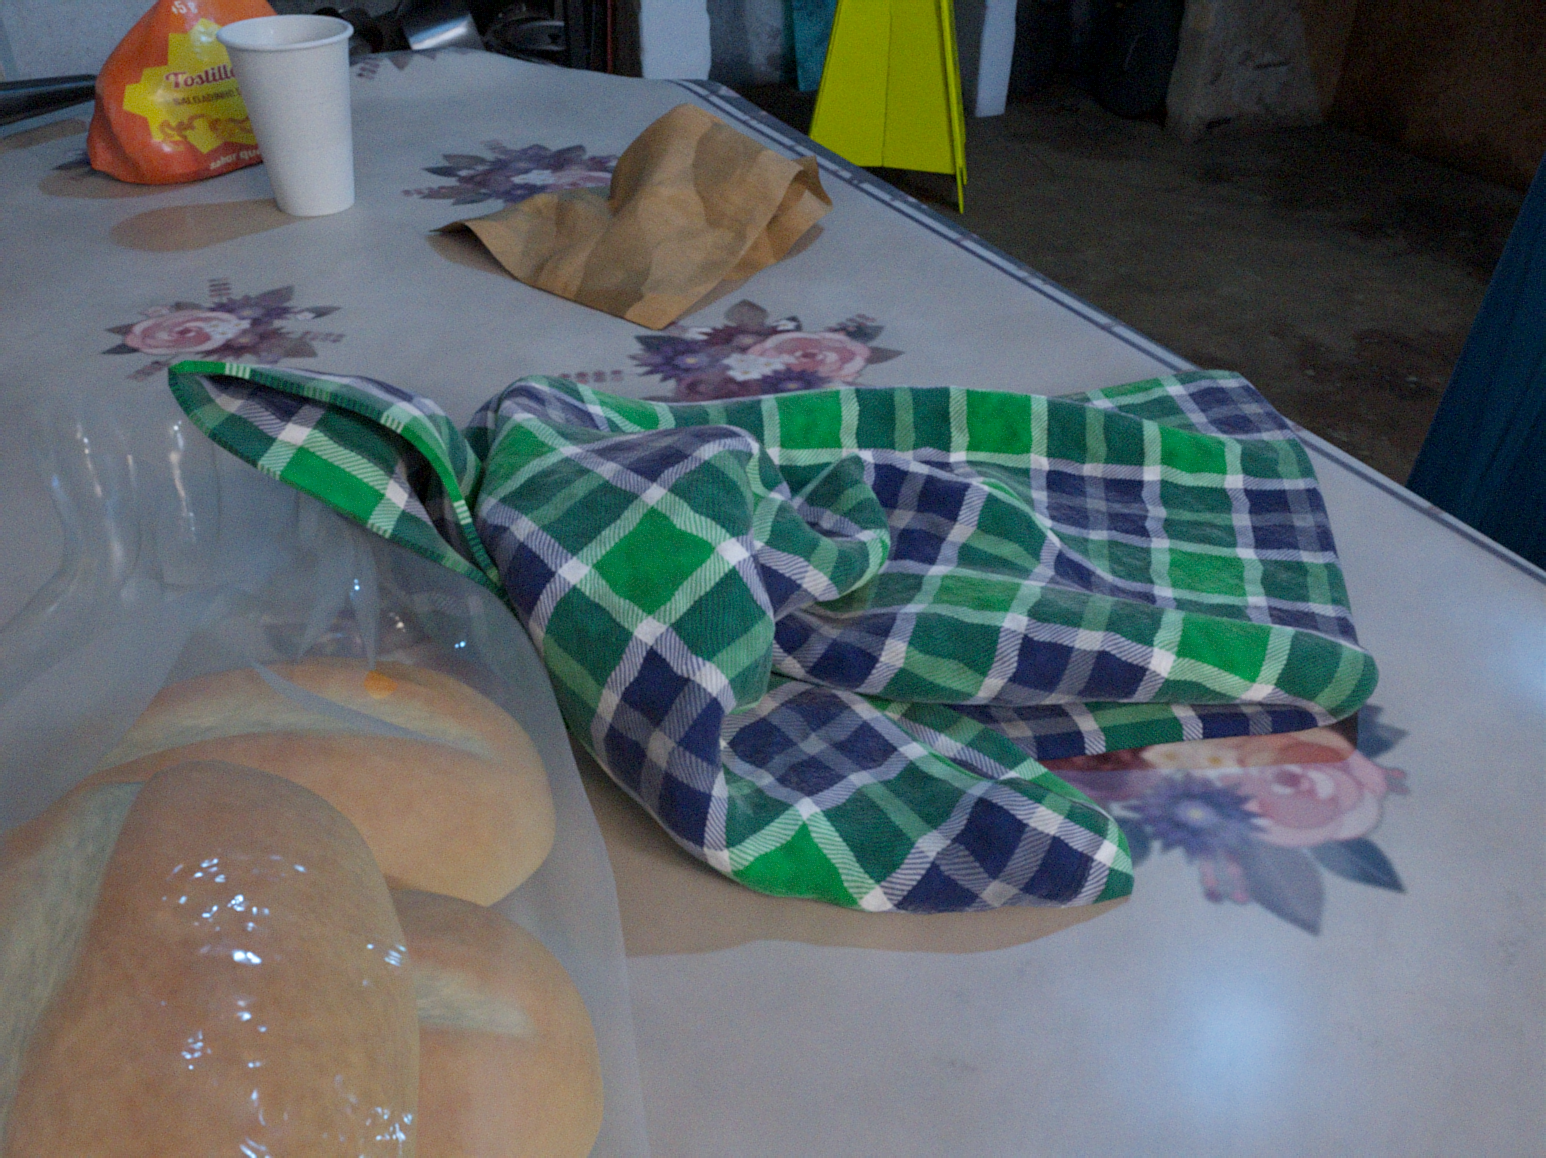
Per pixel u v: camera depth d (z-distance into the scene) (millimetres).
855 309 779
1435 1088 362
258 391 439
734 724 454
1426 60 3585
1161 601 530
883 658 460
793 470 602
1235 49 3623
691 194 806
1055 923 406
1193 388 663
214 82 923
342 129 869
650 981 386
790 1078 361
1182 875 423
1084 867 405
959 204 3210
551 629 424
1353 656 472
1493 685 500
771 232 842
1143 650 463
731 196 803
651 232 797
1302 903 414
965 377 708
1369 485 599
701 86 1122
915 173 3473
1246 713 477
